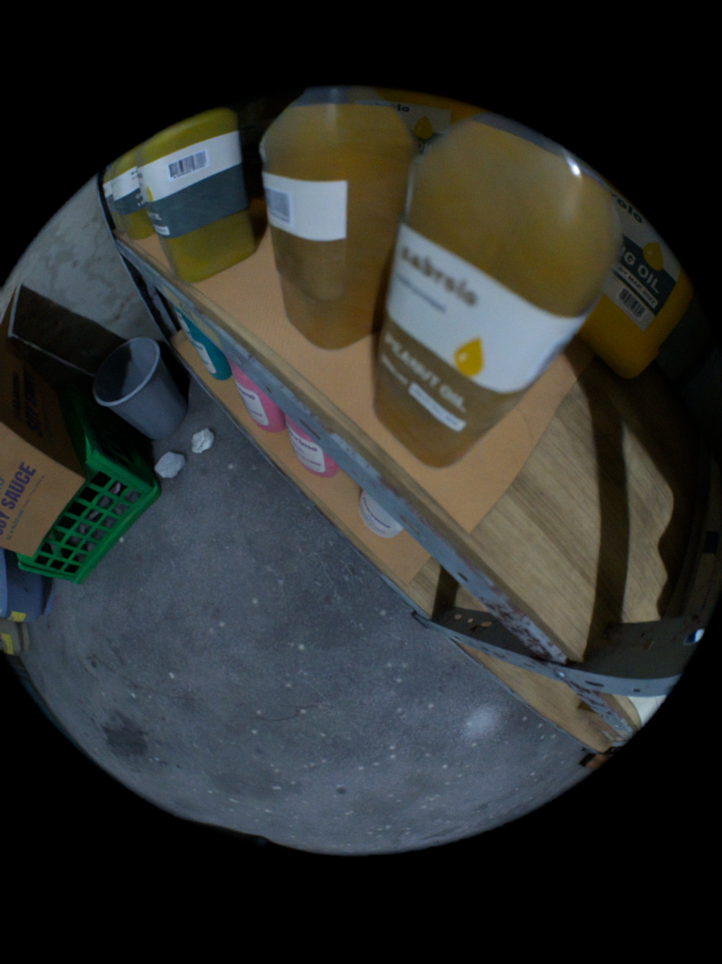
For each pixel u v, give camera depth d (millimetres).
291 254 143
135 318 597
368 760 494
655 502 176
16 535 322
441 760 488
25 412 311
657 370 233
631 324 165
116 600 599
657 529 168
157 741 463
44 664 469
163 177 115
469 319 83
